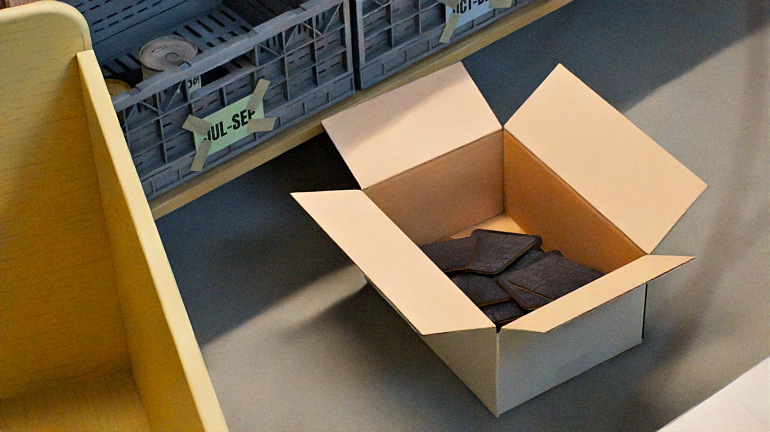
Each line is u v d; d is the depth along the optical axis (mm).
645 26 2921
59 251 2150
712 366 2377
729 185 2635
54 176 2082
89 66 1971
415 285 2250
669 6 2958
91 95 1934
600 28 2921
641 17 2939
